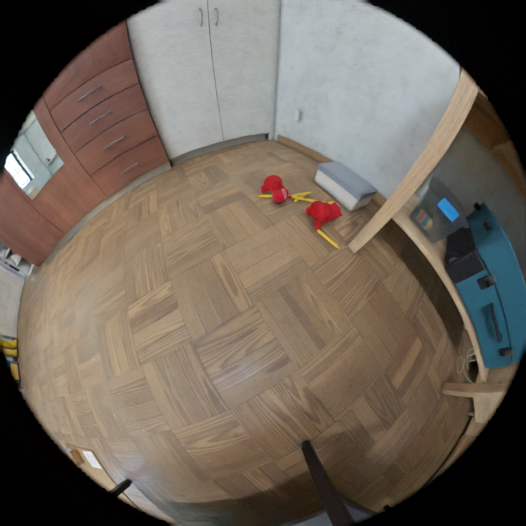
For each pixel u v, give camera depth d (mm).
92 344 285
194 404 262
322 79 426
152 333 352
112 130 365
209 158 919
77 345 259
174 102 494
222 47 287
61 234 451
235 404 273
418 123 240
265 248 512
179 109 552
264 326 385
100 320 341
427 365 264
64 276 408
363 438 182
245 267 475
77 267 447
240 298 424
